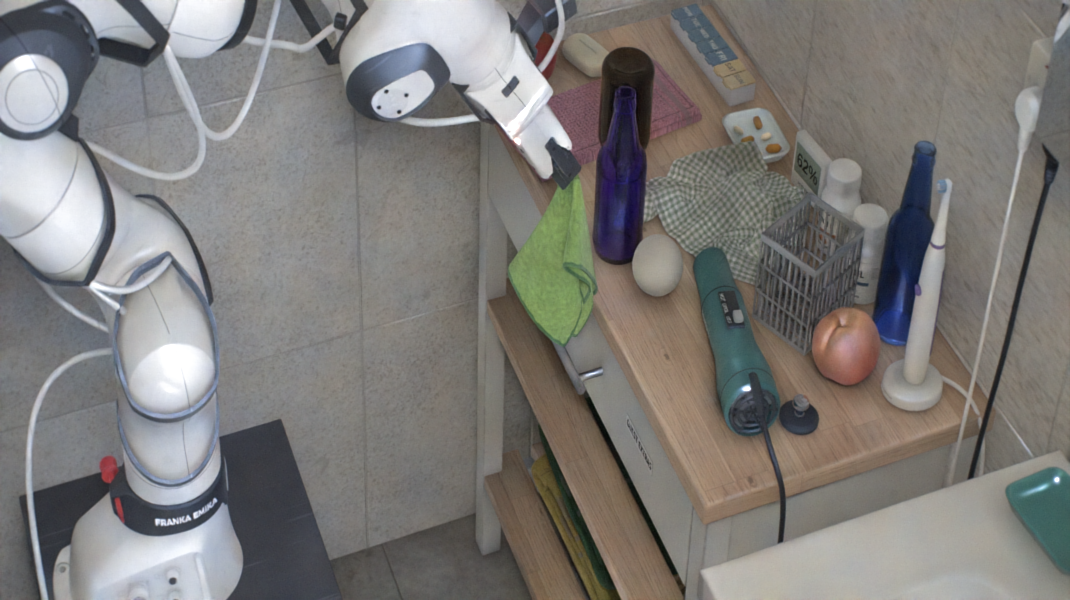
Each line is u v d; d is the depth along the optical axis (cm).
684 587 273.6
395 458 307.1
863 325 220.1
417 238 284.7
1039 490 206.3
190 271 201.6
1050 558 199.3
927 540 201.9
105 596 215.0
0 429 272.8
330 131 268.1
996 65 210.9
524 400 311.9
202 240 269.2
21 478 278.9
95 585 214.2
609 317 231.6
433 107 273.0
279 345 285.0
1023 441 219.8
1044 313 210.6
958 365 227.9
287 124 264.6
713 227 243.1
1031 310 212.9
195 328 195.3
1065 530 202.9
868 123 240.7
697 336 229.8
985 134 215.4
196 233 268.2
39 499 231.2
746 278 237.2
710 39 267.7
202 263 206.6
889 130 235.9
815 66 251.6
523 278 226.4
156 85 253.1
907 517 204.0
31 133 175.9
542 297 225.3
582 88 261.8
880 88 236.2
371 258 283.2
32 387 271.1
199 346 194.4
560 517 293.7
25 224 186.1
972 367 227.1
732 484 213.5
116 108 252.6
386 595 309.1
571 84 263.9
